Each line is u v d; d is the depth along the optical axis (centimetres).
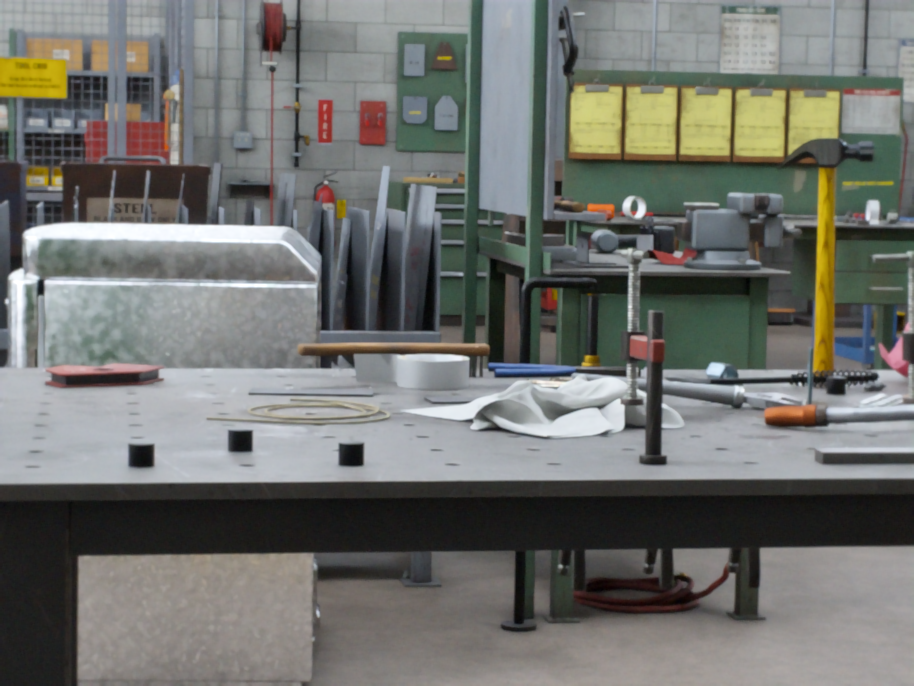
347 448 205.6
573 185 911.7
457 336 1353.0
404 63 1487.4
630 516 206.5
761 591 577.6
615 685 472.2
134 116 1325.1
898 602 567.1
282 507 200.8
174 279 447.0
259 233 478.3
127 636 451.8
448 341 1316.2
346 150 1490.4
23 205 926.1
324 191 1476.6
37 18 1447.5
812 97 923.0
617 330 530.1
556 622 533.4
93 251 445.6
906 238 871.1
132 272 446.4
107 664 452.1
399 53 1488.6
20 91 1119.7
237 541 200.4
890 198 935.7
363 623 528.8
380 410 248.3
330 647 502.7
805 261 901.9
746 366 536.5
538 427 235.3
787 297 1553.4
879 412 238.4
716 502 207.9
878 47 1547.6
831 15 1485.5
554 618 534.8
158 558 450.7
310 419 240.3
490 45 601.8
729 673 485.3
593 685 471.8
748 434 235.5
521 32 557.7
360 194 1494.8
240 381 278.5
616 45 1515.5
